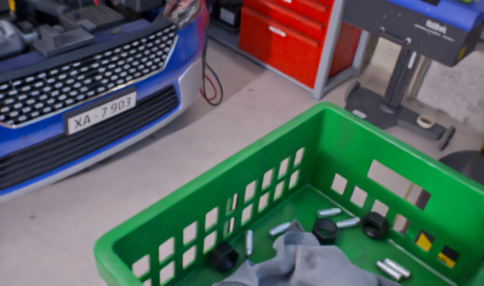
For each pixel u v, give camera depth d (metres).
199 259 0.584
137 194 2.086
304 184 0.731
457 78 2.699
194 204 0.503
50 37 1.610
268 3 2.756
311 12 2.598
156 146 2.361
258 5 2.866
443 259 1.319
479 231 0.549
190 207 0.499
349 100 2.667
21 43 1.793
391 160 0.598
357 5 2.203
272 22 2.799
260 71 3.059
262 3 2.791
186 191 0.485
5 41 1.739
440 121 2.781
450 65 2.000
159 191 2.113
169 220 0.481
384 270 0.610
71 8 2.146
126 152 2.304
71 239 1.859
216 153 2.360
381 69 3.233
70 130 1.660
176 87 2.068
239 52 3.242
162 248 1.865
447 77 2.740
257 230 0.653
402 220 2.107
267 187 0.628
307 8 2.606
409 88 2.911
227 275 0.590
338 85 3.007
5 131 1.505
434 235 0.599
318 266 0.541
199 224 0.535
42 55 1.665
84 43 1.705
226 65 3.081
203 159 2.315
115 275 0.399
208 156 2.336
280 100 2.804
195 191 0.490
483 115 2.679
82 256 1.801
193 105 2.679
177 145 2.382
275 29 2.847
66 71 1.772
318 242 0.603
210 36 3.398
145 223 0.450
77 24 1.747
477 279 0.430
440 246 0.599
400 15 2.069
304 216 0.682
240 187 0.566
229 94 2.806
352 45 2.923
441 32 1.968
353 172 0.655
